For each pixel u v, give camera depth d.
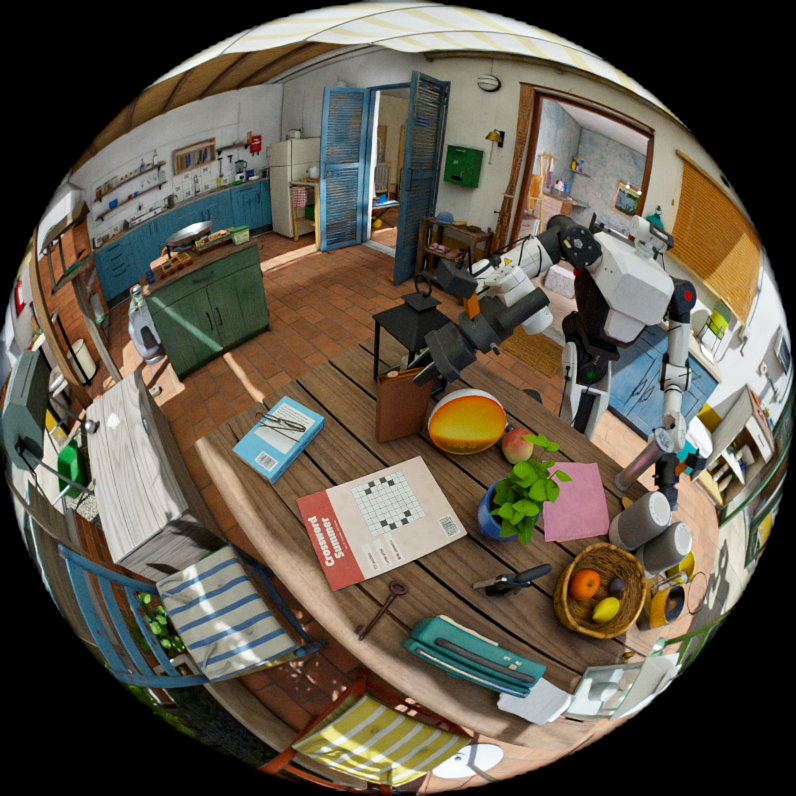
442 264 0.468
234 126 2.469
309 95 2.309
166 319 1.433
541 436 0.481
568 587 0.467
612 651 0.349
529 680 0.247
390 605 0.479
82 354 1.525
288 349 2.050
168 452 1.100
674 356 0.654
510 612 0.466
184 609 0.543
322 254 3.176
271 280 2.736
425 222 2.333
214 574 0.644
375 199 3.673
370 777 0.206
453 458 0.710
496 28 0.353
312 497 0.613
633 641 0.348
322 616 0.451
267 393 1.769
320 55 1.443
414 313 0.652
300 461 0.675
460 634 0.342
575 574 0.474
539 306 0.455
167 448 1.119
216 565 0.658
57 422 1.155
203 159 2.535
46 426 0.954
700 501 1.314
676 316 0.602
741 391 1.046
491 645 0.327
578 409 0.848
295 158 2.708
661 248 0.487
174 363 1.639
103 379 1.724
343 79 1.902
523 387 1.958
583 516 0.604
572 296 2.979
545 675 0.350
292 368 1.924
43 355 1.037
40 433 0.625
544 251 0.637
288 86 2.326
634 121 0.709
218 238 1.640
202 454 0.652
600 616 0.389
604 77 0.448
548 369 2.102
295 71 1.844
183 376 1.795
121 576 0.437
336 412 0.776
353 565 0.524
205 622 0.530
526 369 2.084
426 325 0.653
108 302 2.409
